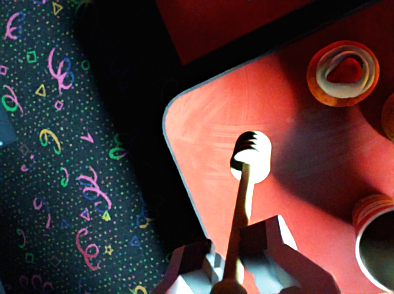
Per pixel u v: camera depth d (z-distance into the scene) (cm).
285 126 43.1
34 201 149.2
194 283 10.6
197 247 11.4
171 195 129.3
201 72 120.6
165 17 76.0
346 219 42.1
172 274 10.7
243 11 70.9
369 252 37.1
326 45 40.7
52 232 148.1
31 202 149.7
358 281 42.5
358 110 40.4
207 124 46.1
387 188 40.4
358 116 40.5
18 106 146.1
